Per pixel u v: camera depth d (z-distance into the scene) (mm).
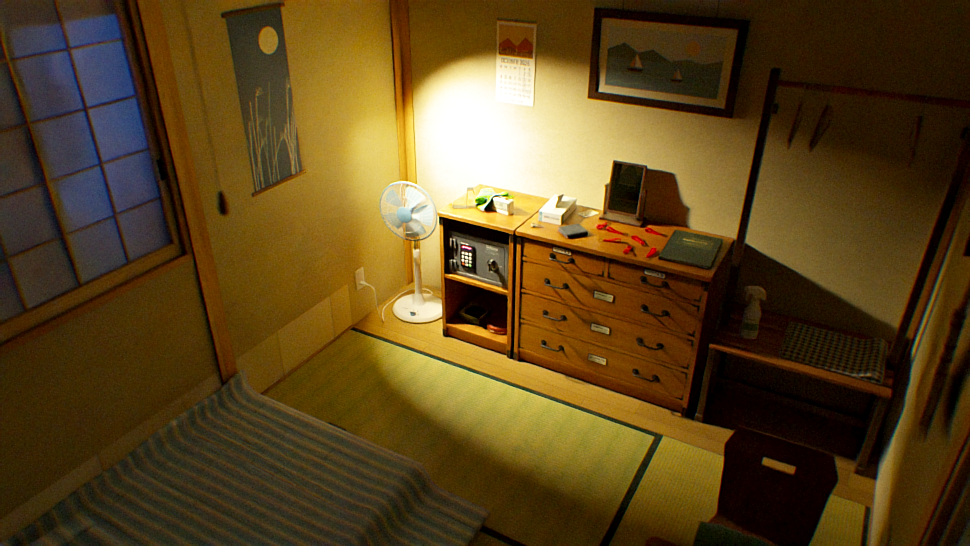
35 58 2199
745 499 2668
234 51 2797
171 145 2637
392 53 3681
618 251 3118
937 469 1885
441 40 3581
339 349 3772
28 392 2399
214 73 2741
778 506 2615
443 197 4010
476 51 3507
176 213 2756
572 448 3111
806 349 3014
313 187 3401
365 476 2823
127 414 2776
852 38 2681
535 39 3319
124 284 2628
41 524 2539
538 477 2961
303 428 3071
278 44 2987
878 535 2519
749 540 2590
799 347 3025
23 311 2357
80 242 2475
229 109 2846
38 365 2406
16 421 2388
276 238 3264
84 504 2678
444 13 3507
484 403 3380
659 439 3160
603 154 3400
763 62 2872
